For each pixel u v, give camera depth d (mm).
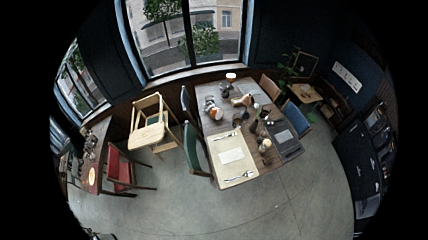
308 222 731
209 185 1199
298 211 888
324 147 1434
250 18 729
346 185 859
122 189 669
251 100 712
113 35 329
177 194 1100
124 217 680
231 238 772
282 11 599
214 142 743
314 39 911
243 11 702
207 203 1059
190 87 1254
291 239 630
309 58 1248
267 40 955
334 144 1388
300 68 1428
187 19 666
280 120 857
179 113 1554
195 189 1160
